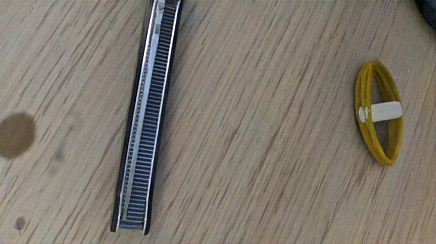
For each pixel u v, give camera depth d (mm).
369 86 202
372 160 215
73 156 162
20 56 157
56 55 162
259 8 198
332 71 210
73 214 160
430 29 240
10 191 152
